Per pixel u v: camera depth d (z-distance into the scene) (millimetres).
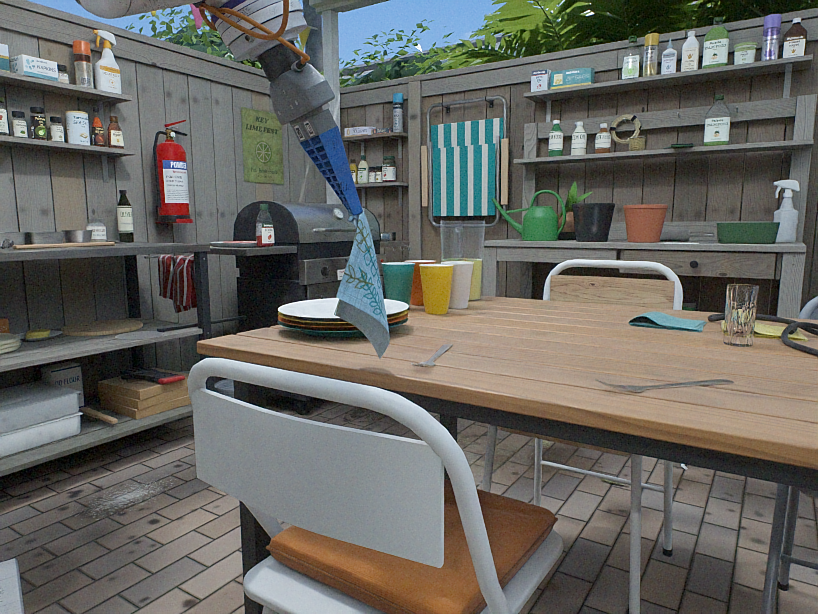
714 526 1788
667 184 2817
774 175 2575
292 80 644
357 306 725
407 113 3571
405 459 540
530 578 791
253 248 2453
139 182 2783
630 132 2880
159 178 2756
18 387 2198
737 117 2579
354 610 726
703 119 2653
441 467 525
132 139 2737
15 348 2027
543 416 661
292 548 801
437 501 531
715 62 2531
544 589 1483
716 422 585
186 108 2968
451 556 760
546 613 1391
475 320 1206
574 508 1904
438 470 526
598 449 1267
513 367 811
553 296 1704
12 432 1951
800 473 567
